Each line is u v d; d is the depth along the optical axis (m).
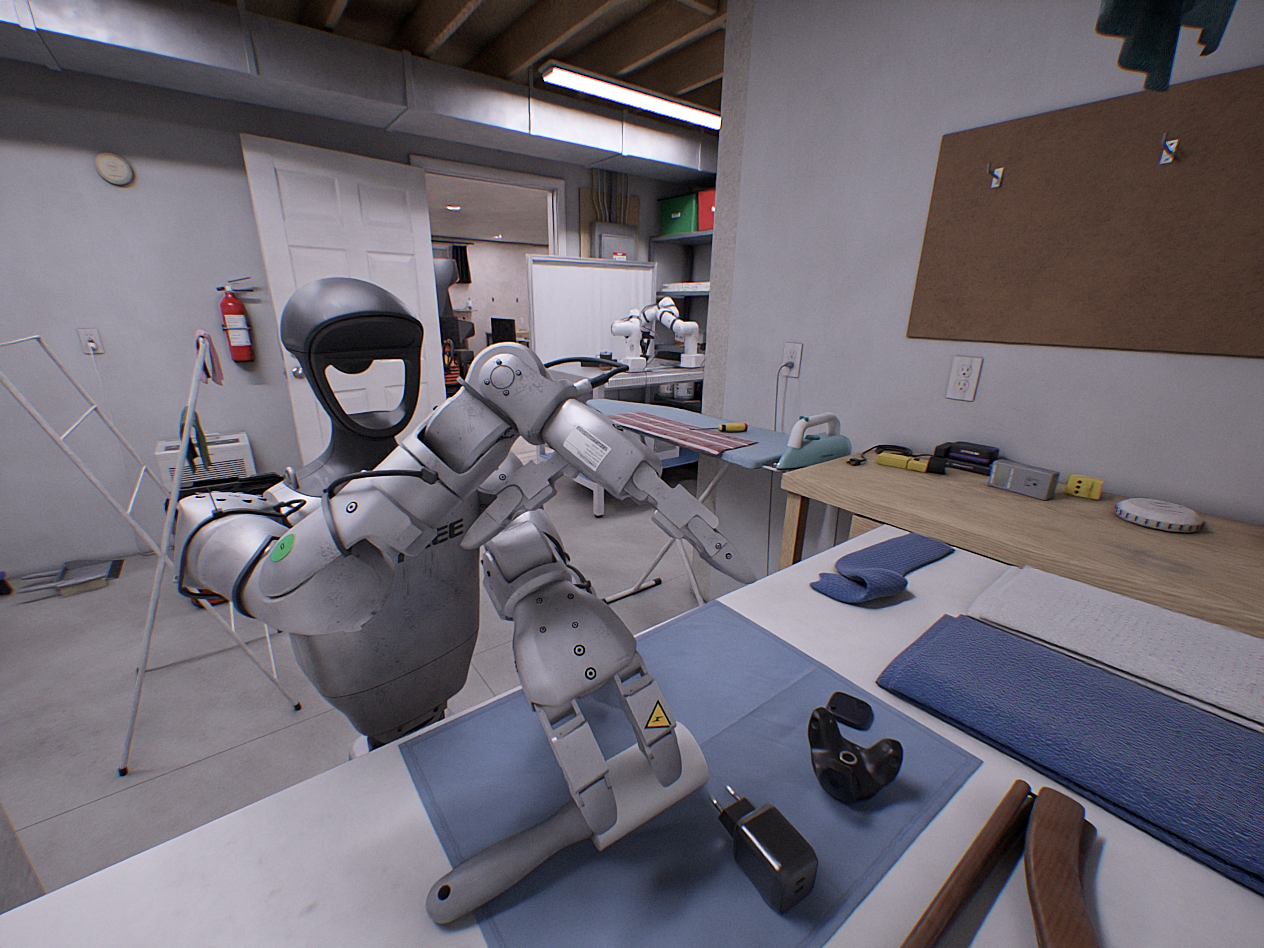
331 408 0.488
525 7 2.366
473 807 0.443
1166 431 1.135
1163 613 0.698
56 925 0.357
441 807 0.443
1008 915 0.370
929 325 1.461
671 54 2.791
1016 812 0.421
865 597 0.735
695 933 0.356
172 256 2.602
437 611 0.588
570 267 3.699
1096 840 0.423
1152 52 0.443
